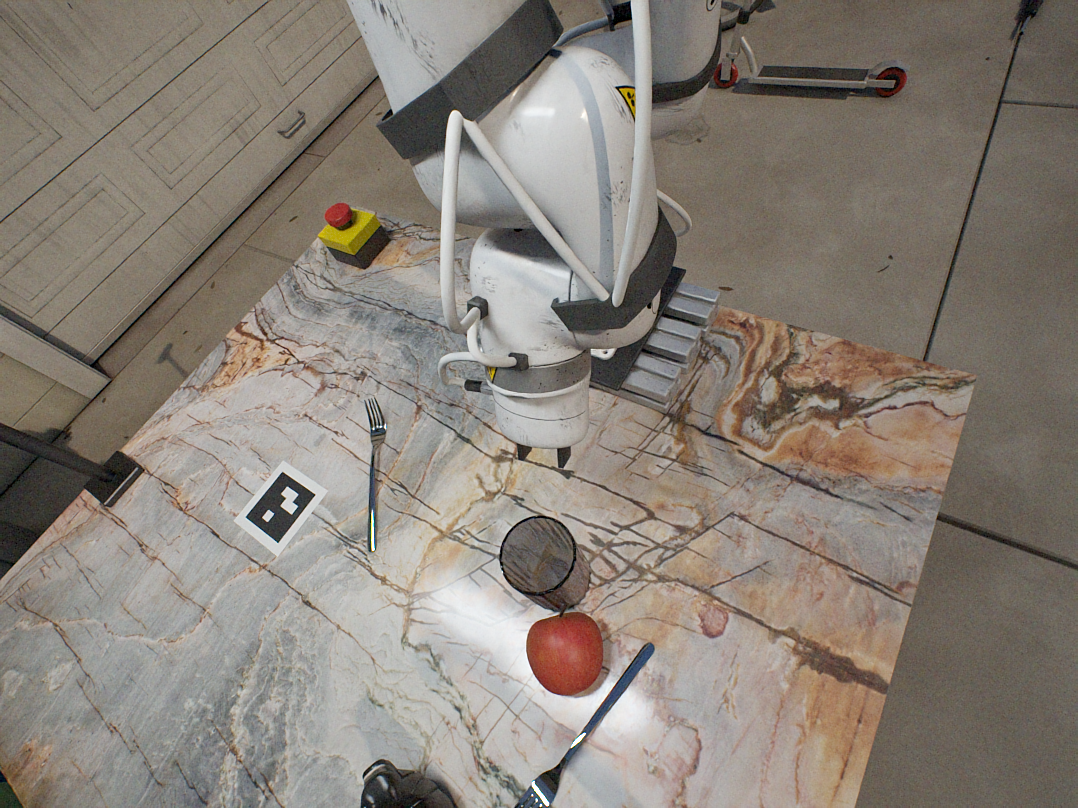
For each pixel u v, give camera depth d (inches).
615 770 17.08
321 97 102.16
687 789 16.42
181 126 84.03
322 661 21.02
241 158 93.29
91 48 72.17
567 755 17.18
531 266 12.32
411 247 32.55
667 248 11.75
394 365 28.01
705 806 16.12
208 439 28.41
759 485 20.55
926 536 18.38
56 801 20.66
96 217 78.58
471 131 8.84
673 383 22.18
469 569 21.52
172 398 30.67
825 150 71.52
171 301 88.51
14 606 25.82
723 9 94.46
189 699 21.48
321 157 100.65
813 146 72.41
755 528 19.79
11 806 27.26
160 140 82.25
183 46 80.89
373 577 22.30
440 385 26.63
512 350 13.47
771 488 20.39
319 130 103.90
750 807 15.87
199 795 19.57
